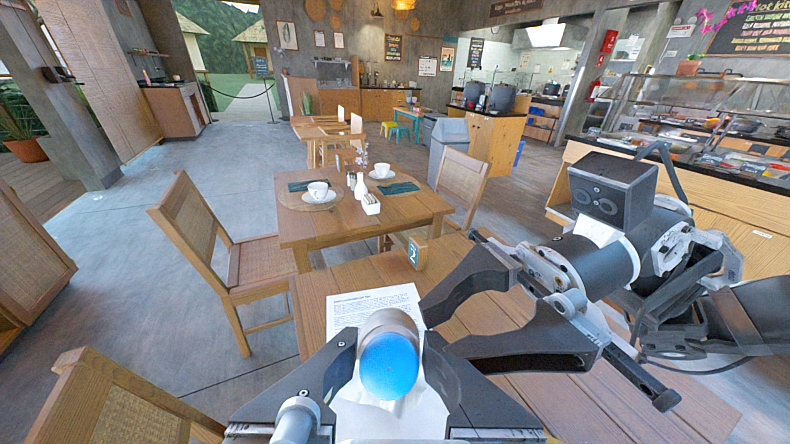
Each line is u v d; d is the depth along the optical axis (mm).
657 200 211
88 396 378
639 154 173
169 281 1686
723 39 3185
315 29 5943
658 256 186
